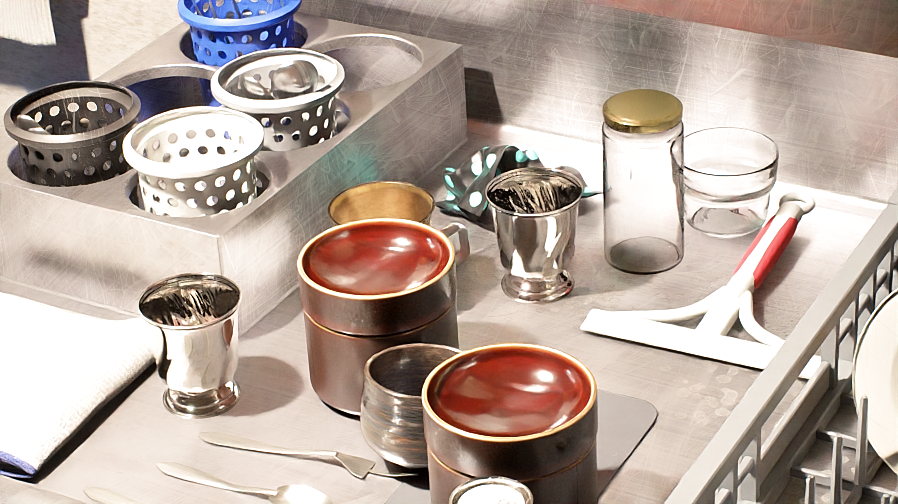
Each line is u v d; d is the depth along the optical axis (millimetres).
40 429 1692
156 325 1692
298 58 1980
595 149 2081
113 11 2408
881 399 1590
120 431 1727
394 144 1994
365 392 1634
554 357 1580
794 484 1625
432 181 2052
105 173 1884
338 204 1856
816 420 1665
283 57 1983
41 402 1720
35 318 1842
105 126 1862
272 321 1855
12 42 2508
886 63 1895
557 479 1516
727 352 1765
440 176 2059
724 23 1960
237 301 1728
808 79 1940
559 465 1509
